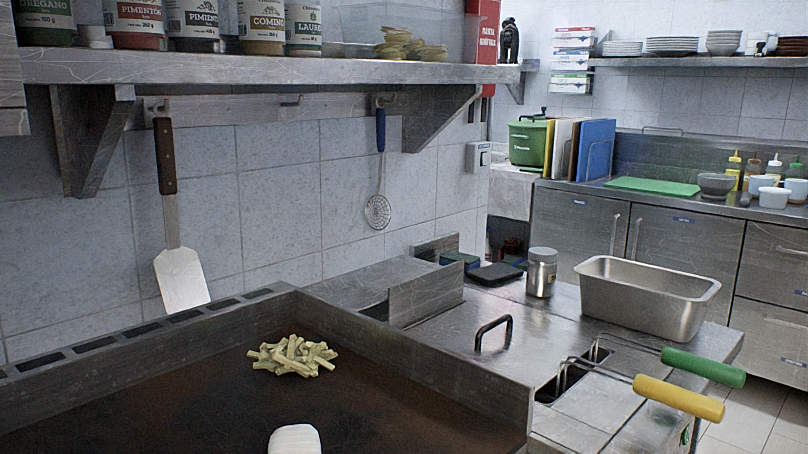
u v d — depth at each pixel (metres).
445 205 1.577
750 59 2.601
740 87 2.907
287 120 1.124
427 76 1.058
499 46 3.807
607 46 3.088
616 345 1.077
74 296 0.890
